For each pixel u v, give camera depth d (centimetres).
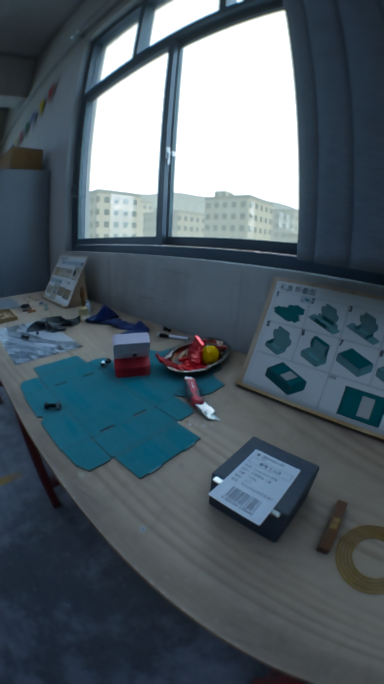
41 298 164.2
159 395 65.0
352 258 48.9
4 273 178.5
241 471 34.0
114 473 40.5
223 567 25.6
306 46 42.0
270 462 35.6
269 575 24.1
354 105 38.9
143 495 36.7
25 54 184.5
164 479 40.4
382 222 42.9
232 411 60.4
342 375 57.5
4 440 136.1
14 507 93.7
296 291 69.8
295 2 36.4
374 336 55.4
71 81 145.2
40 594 57.2
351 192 46.2
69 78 147.0
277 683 21.5
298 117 54.0
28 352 82.9
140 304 130.8
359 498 34.7
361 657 10.3
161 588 22.4
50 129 177.4
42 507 98.6
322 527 30.6
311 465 34.6
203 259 105.4
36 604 52.4
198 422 56.1
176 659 42.5
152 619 57.7
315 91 46.3
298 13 38.0
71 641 42.2
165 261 113.2
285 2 39.2
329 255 53.0
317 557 25.8
